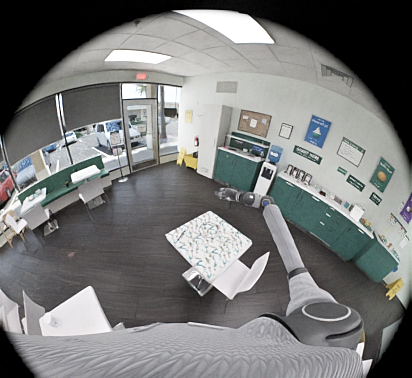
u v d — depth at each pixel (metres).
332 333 0.102
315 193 2.102
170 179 3.635
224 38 0.774
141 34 0.582
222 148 3.051
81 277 1.508
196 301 1.551
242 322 1.401
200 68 2.075
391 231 1.313
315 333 0.109
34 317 0.553
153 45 0.940
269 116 2.305
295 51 0.603
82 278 1.502
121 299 1.435
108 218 2.371
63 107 1.405
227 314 1.464
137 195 2.976
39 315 0.641
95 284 1.491
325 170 2.113
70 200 2.430
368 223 1.574
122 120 2.684
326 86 1.080
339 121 1.389
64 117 1.570
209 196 3.179
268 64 1.263
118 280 1.597
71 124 1.798
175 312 1.432
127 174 3.757
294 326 0.129
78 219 2.267
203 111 2.818
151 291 1.571
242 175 3.098
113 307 1.347
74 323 0.591
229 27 0.500
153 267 1.806
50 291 1.229
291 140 2.310
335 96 1.136
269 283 1.780
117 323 1.230
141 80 2.234
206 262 1.068
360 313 1.295
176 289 1.632
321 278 1.851
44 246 1.686
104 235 2.078
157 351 0.059
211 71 2.225
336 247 2.165
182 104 3.507
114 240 2.035
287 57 0.830
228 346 0.082
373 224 1.672
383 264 1.420
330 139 1.723
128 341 0.080
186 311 1.455
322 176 2.220
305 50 0.481
